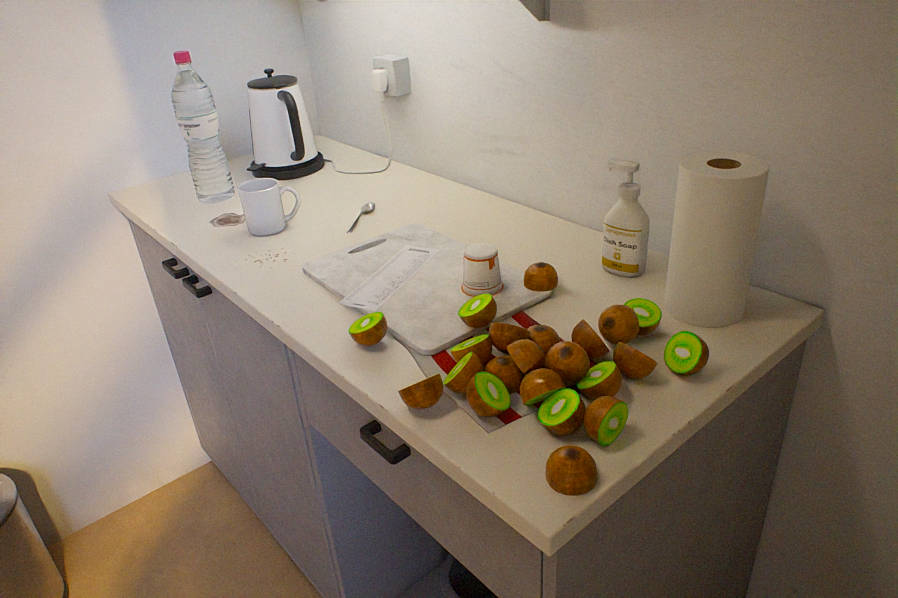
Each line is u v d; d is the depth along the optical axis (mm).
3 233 1523
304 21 1804
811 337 1026
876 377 972
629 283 1090
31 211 1545
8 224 1524
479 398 794
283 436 1327
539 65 1239
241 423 1550
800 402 1082
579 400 771
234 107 1771
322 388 1059
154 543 1833
